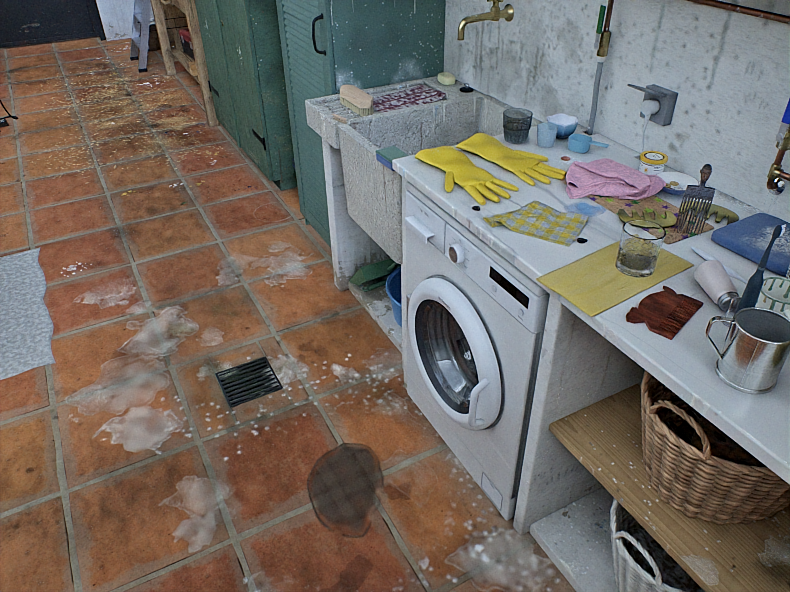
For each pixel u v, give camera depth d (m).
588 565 1.715
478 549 1.800
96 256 3.080
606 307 1.222
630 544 1.662
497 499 1.862
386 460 2.060
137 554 1.800
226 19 3.357
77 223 3.343
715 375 1.070
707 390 1.042
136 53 5.737
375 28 2.365
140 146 4.162
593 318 1.208
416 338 1.947
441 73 2.496
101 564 1.776
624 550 1.492
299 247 3.126
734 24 1.459
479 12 2.282
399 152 1.873
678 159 1.704
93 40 6.337
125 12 6.264
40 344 2.546
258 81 3.216
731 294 1.188
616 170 1.639
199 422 2.202
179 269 2.980
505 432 1.693
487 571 1.747
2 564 1.780
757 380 1.019
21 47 6.154
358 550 1.803
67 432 2.171
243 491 1.969
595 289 1.270
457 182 1.645
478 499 1.937
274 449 2.102
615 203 1.558
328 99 2.364
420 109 2.259
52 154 4.074
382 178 1.940
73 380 2.379
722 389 1.043
